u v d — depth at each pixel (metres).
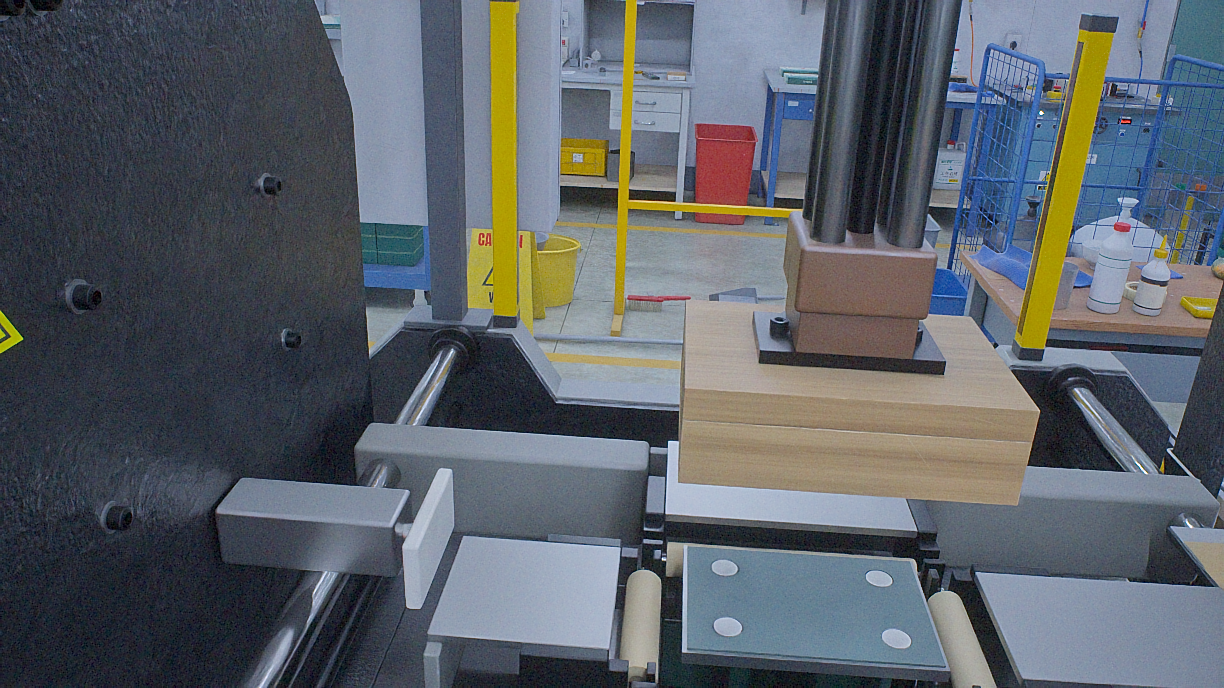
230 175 0.705
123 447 0.584
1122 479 0.930
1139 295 2.127
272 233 0.787
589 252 4.987
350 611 0.866
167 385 0.633
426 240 3.938
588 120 6.155
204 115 0.659
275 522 0.706
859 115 0.557
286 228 0.816
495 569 0.763
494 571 0.760
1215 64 3.575
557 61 1.173
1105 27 1.045
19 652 0.494
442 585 1.140
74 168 0.518
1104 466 1.234
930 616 0.722
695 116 6.098
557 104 1.200
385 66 1.153
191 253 0.654
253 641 0.797
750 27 5.863
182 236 0.640
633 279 4.622
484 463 0.931
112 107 0.549
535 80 1.147
